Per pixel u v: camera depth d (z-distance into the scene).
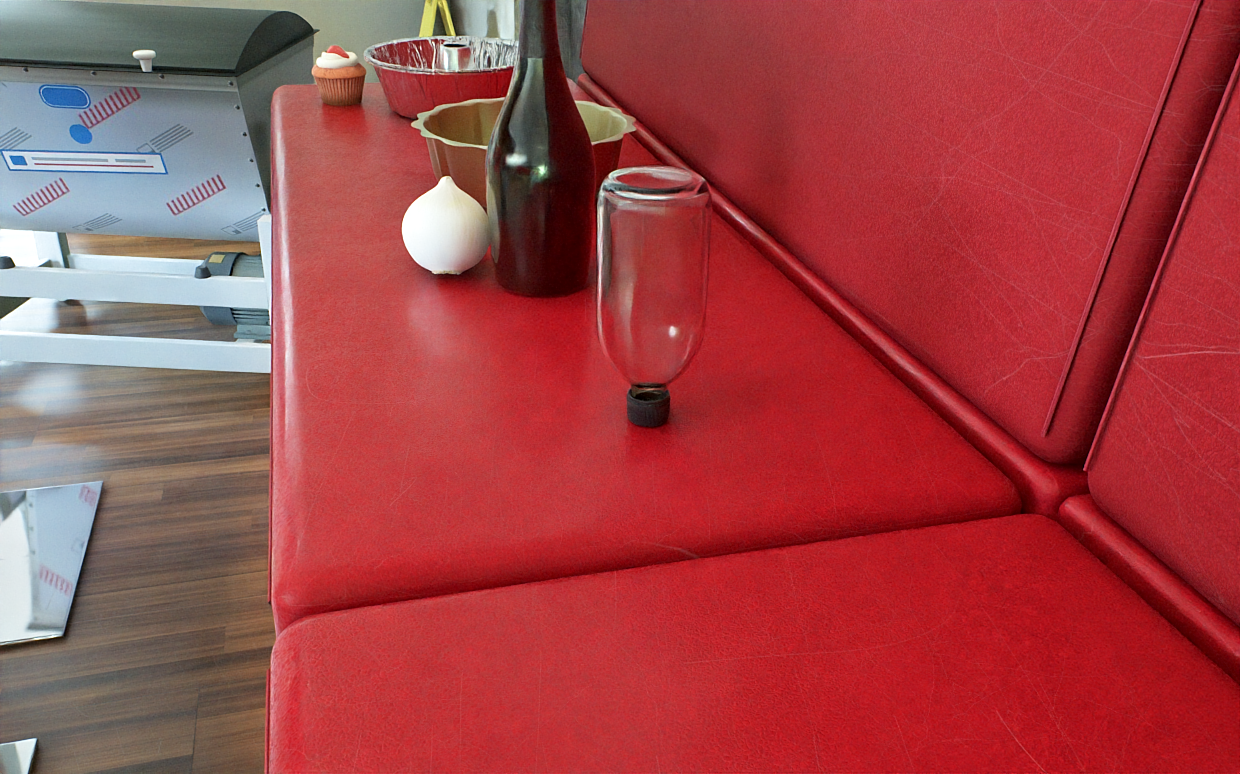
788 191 1.112
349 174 1.349
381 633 0.599
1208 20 0.638
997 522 0.706
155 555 1.883
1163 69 0.660
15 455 2.164
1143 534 0.666
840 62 1.015
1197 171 0.632
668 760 0.521
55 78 2.145
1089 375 0.722
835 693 0.563
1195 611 0.633
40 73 2.141
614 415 0.819
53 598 1.762
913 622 0.614
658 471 0.751
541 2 0.933
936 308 0.865
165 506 2.015
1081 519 0.717
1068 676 0.577
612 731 0.536
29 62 2.134
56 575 1.814
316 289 1.024
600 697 0.557
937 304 0.864
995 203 0.799
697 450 0.776
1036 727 0.545
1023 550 0.678
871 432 0.803
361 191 1.287
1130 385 0.675
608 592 0.633
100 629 1.714
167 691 1.597
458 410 0.821
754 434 0.797
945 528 0.699
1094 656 0.592
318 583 0.645
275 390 0.874
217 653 1.668
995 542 0.685
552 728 0.537
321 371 0.876
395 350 0.910
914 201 0.896
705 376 0.879
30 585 1.790
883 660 0.586
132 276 2.302
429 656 0.583
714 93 1.301
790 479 0.745
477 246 1.031
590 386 0.861
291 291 1.023
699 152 1.345
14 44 2.158
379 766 0.515
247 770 1.468
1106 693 0.567
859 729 0.542
